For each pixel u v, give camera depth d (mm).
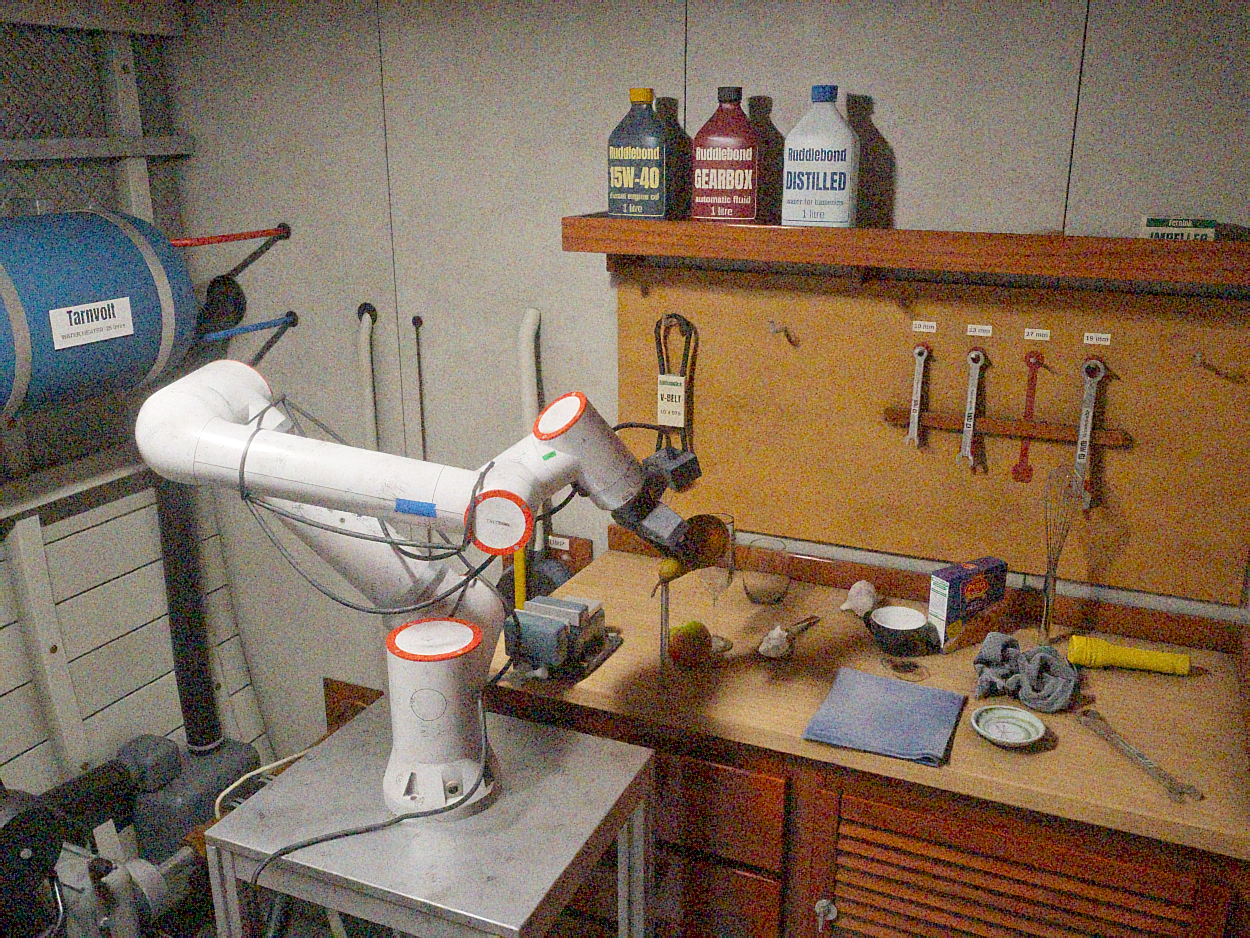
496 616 1519
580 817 1370
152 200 2373
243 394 1404
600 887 1760
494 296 2172
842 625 1866
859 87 1783
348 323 2339
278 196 2326
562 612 1685
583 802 1400
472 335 2217
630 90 1836
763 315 1937
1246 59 1557
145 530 2468
